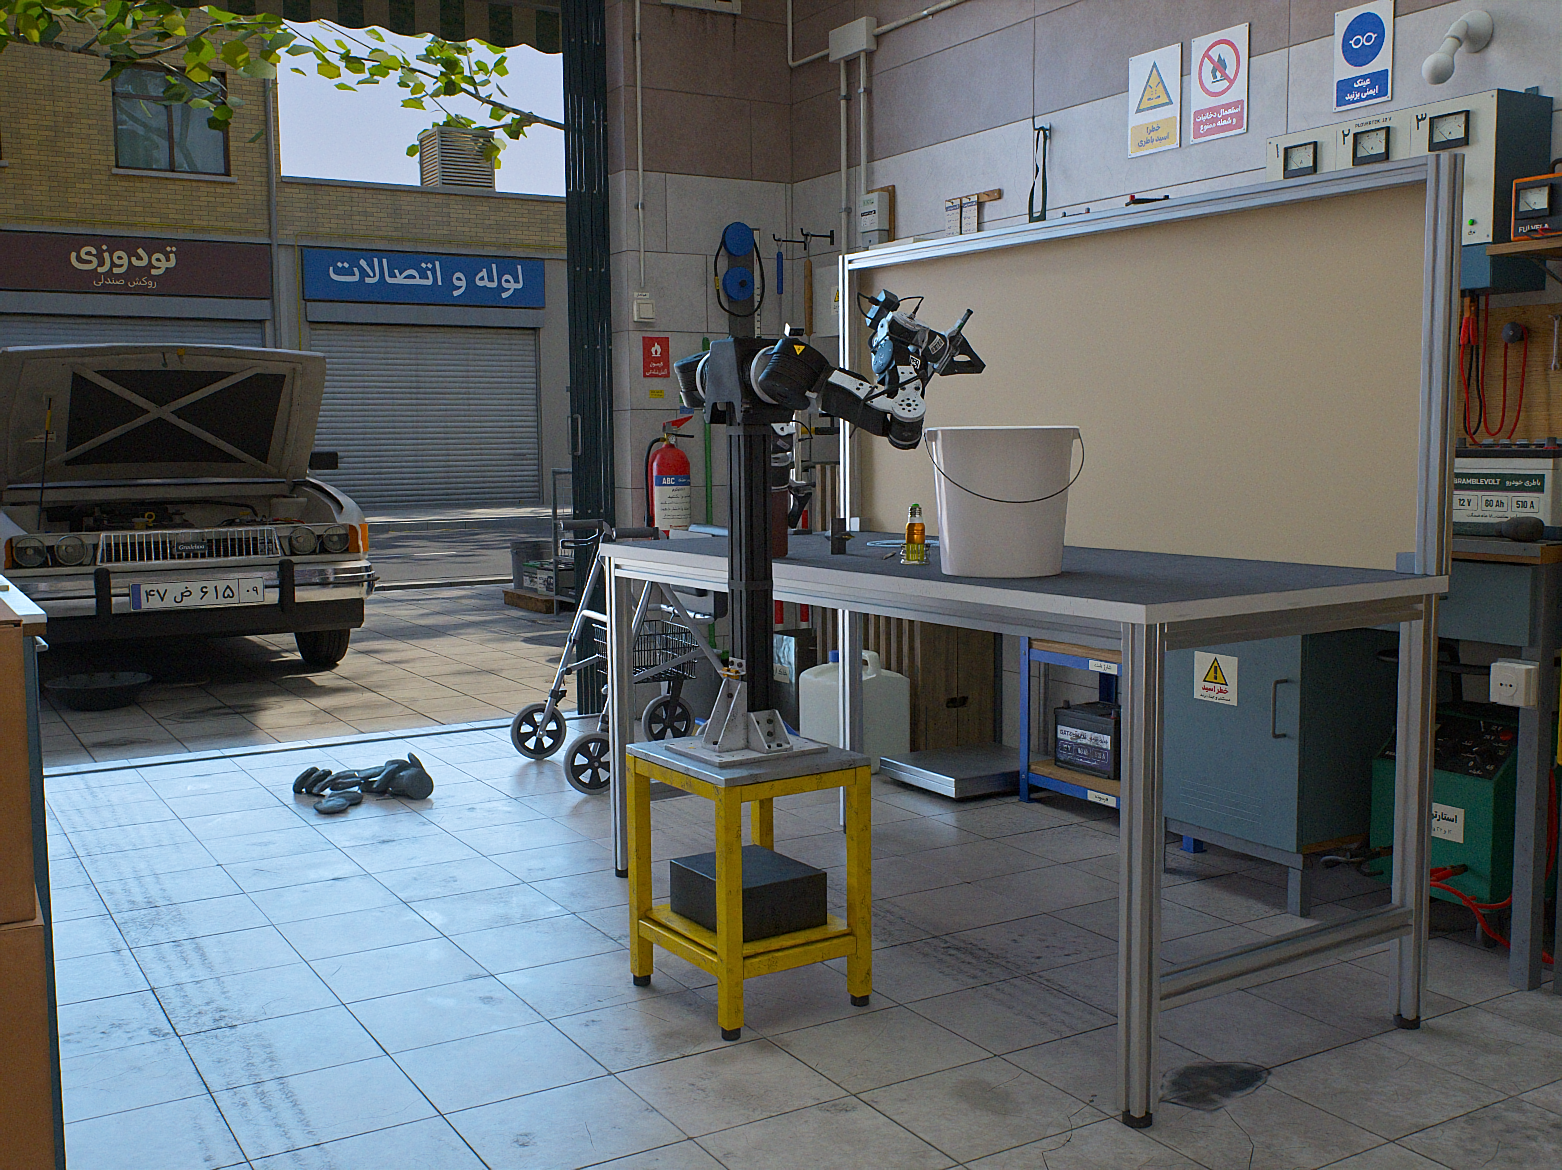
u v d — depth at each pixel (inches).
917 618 107.66
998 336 141.89
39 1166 61.04
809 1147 91.54
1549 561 112.03
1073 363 134.20
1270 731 134.55
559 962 124.23
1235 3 160.50
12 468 265.69
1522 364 133.74
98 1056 106.16
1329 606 99.59
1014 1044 106.63
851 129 221.86
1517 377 135.24
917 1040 107.51
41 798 77.53
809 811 173.13
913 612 107.98
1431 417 104.94
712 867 115.48
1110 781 167.13
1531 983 115.76
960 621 103.86
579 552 229.24
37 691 77.04
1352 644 134.46
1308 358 114.24
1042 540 106.84
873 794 181.06
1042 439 105.44
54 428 263.30
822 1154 90.64
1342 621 100.45
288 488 298.31
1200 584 100.98
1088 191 180.88
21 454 264.76
